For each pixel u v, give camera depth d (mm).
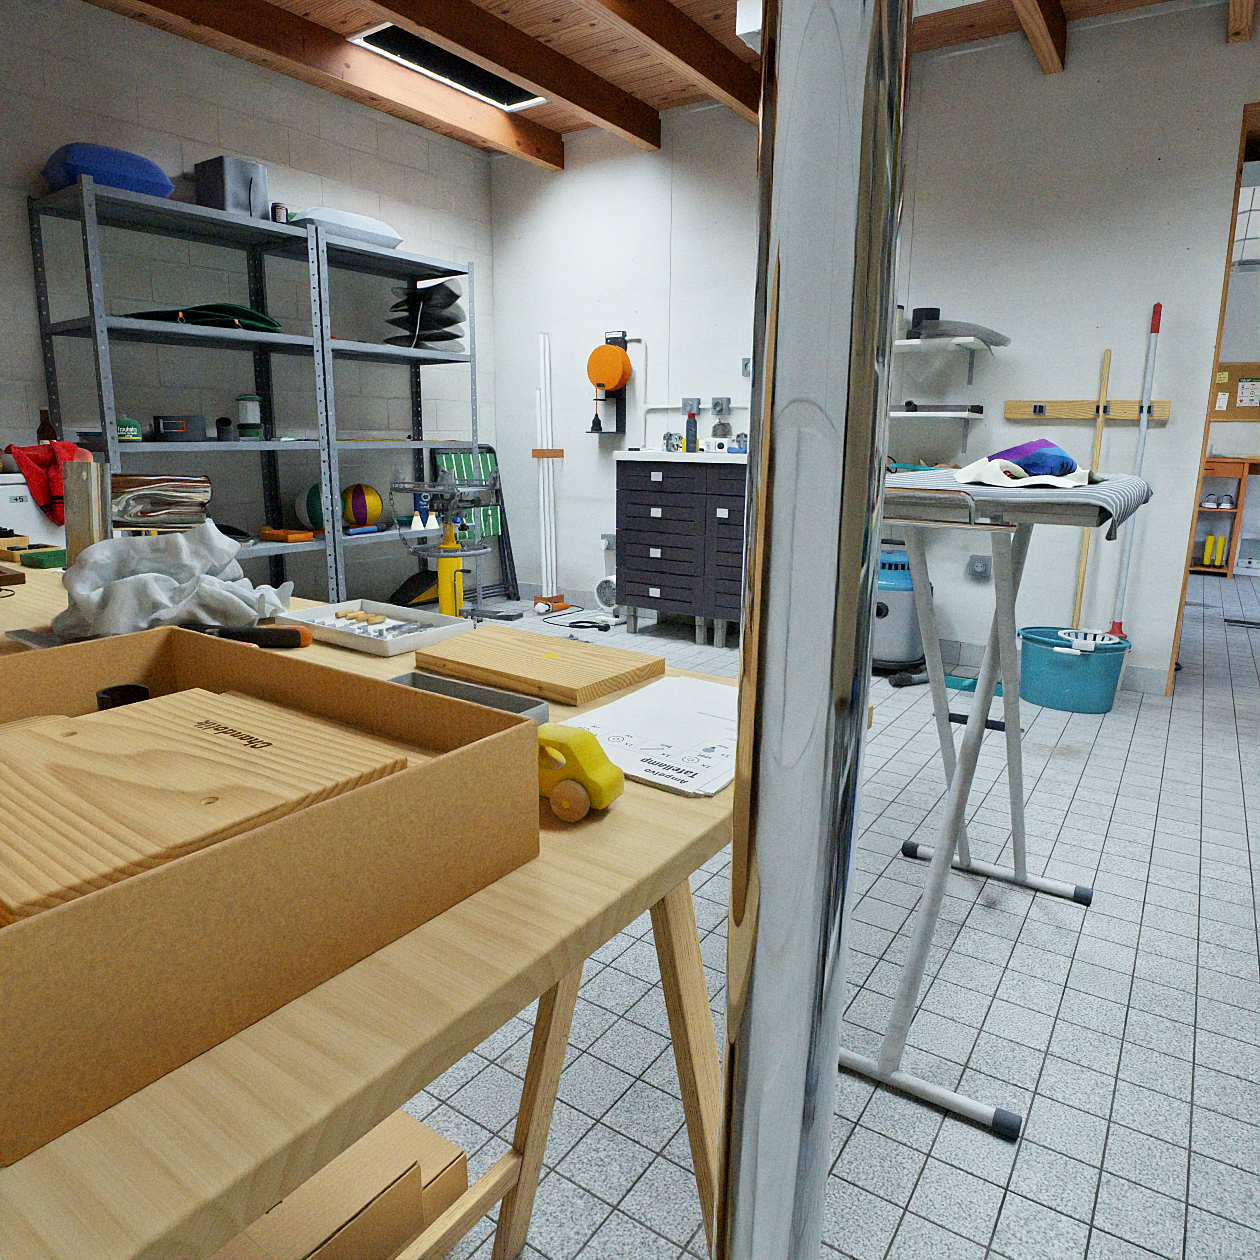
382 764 389
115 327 2959
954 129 3324
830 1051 169
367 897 344
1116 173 3043
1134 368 3130
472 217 4603
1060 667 3043
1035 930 1676
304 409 3916
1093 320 3177
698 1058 744
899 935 1661
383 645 823
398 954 351
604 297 4399
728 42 3284
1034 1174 1101
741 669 159
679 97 3842
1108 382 3187
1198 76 2846
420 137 4238
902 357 3607
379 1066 287
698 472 3787
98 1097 260
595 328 4465
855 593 146
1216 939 1637
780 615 147
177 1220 226
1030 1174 1101
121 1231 221
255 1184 246
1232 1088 1245
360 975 337
